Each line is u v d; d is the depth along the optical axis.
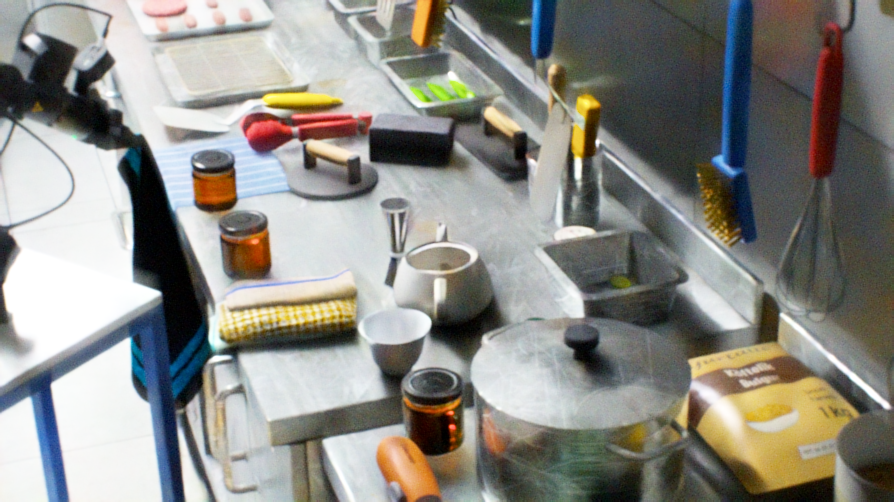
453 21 2.928
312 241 2.197
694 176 2.087
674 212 2.112
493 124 2.472
